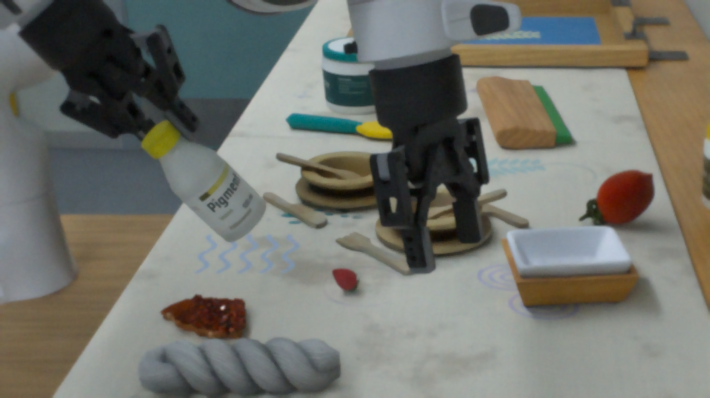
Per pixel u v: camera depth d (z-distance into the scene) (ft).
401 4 2.714
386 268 3.899
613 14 6.887
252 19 12.361
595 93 5.649
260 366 3.104
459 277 3.820
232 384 3.118
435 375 3.250
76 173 12.523
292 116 5.259
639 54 5.974
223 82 12.710
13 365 4.512
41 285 5.052
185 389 3.145
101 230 5.714
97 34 3.079
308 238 4.147
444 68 2.790
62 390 3.235
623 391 3.144
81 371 3.328
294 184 4.642
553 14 7.117
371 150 4.987
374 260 3.960
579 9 7.125
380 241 4.105
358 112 5.439
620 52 5.983
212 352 3.132
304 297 3.719
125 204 11.656
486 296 3.687
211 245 4.116
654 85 5.748
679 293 3.667
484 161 3.093
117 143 13.173
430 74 2.775
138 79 3.174
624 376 3.215
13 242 4.956
